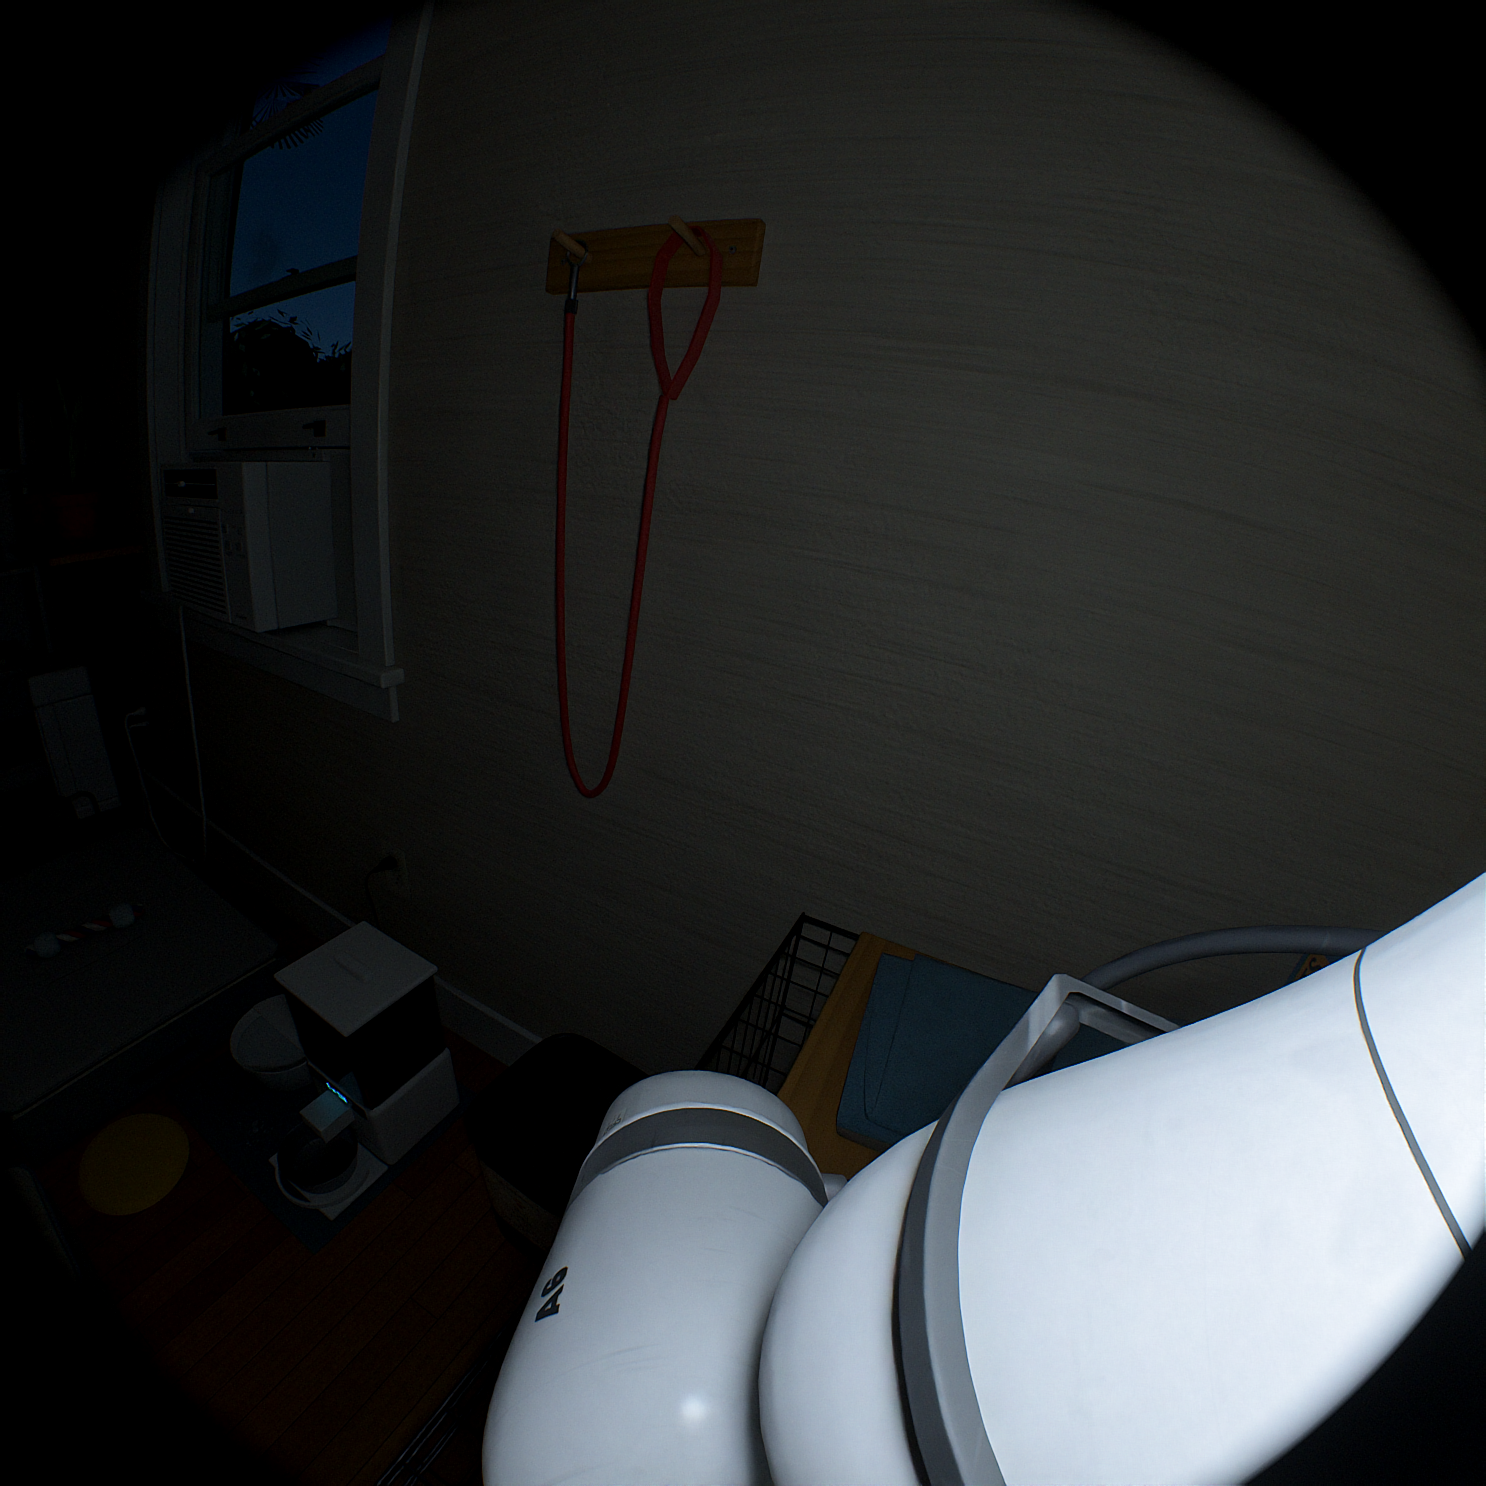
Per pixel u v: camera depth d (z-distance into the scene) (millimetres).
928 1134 74
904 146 446
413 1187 928
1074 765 582
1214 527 463
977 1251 50
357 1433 577
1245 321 395
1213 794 534
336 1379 632
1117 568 509
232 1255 736
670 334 596
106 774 1618
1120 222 406
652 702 761
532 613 793
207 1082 987
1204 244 385
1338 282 349
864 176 469
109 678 1652
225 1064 1034
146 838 1377
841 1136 456
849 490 583
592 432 671
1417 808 451
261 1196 834
